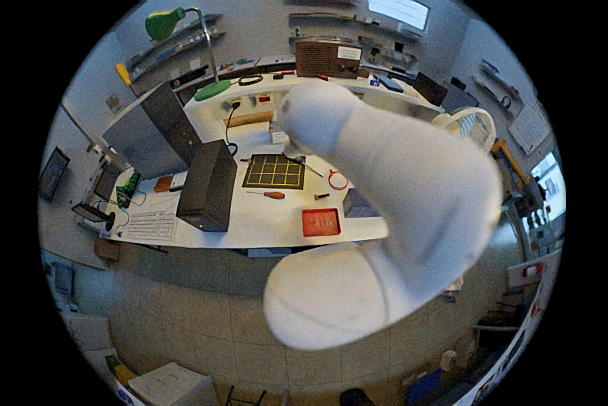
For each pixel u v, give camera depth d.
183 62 1.357
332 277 0.095
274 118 0.755
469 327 0.723
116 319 0.716
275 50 1.624
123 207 0.527
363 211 0.458
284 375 0.780
